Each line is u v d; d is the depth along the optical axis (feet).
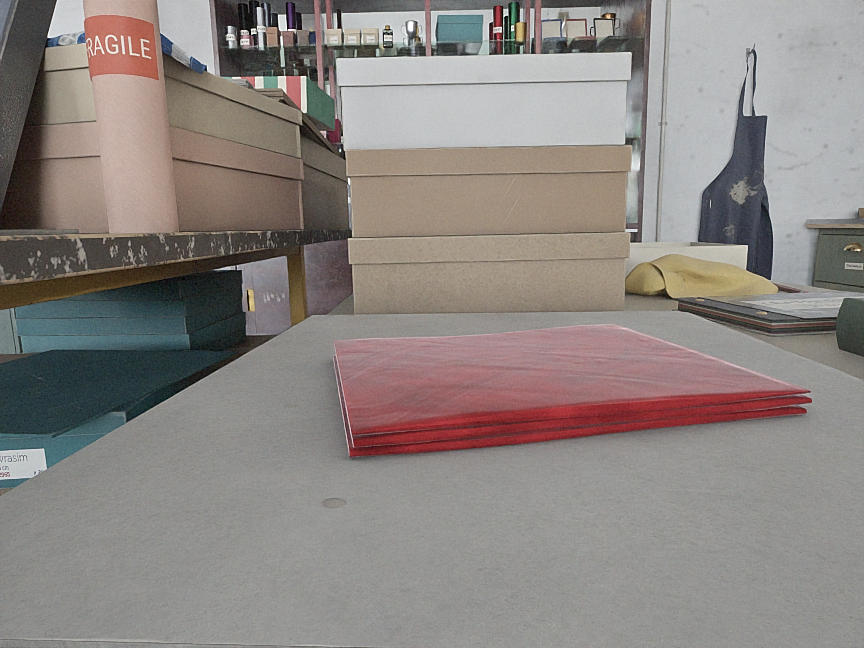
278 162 2.221
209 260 2.453
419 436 0.704
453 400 0.783
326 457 0.708
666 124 8.880
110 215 1.260
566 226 2.011
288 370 1.152
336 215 3.868
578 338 1.197
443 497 0.597
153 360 2.569
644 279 2.507
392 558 0.489
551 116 1.943
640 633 0.393
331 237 3.205
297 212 2.410
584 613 0.414
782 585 0.441
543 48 8.093
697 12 8.621
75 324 3.216
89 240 0.939
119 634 0.403
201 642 0.393
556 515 0.555
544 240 1.986
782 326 1.646
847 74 8.760
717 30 8.663
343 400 0.902
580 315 1.769
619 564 0.473
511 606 0.424
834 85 8.788
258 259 3.132
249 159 2.013
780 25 8.646
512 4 8.247
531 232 2.008
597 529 0.528
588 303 2.039
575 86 1.927
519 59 1.902
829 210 9.109
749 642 0.383
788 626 0.397
